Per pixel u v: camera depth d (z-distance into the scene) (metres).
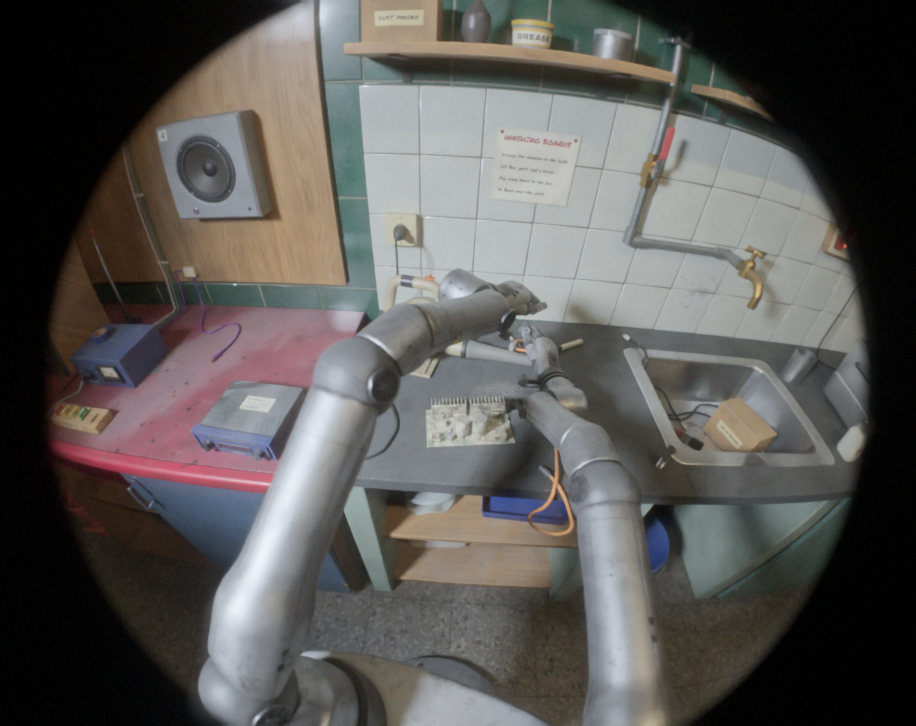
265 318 1.105
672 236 0.930
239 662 0.296
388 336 0.398
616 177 0.843
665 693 0.298
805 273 0.953
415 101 0.757
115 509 1.192
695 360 1.024
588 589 0.396
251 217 0.936
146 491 0.821
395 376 0.388
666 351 1.048
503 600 1.299
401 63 0.707
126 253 1.006
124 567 1.249
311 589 0.347
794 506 0.904
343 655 0.508
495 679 1.104
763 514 1.024
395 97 0.752
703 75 0.660
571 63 0.571
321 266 1.032
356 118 0.787
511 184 0.870
